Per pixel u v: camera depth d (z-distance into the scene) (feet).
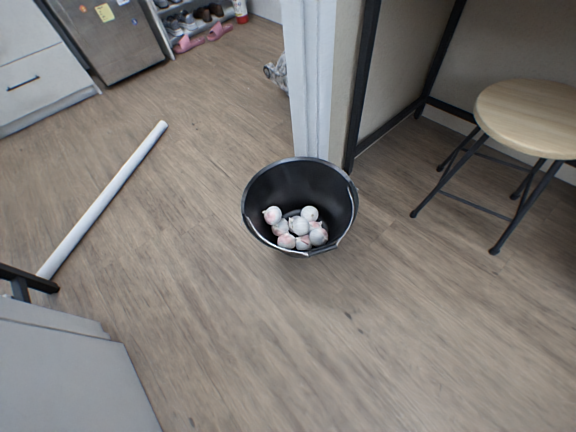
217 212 3.864
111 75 5.883
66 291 3.420
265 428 2.440
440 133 4.264
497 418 2.310
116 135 5.149
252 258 3.400
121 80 6.331
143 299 3.250
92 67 5.889
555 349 2.537
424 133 4.302
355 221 3.539
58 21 5.321
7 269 2.842
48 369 1.870
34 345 1.908
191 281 3.314
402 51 3.176
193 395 2.642
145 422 2.367
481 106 2.359
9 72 4.888
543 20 2.801
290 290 3.120
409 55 3.343
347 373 2.608
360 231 3.449
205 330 2.973
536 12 2.804
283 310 3.003
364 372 2.597
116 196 4.253
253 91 5.485
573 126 2.118
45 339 2.035
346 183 2.982
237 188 4.077
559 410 2.296
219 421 2.505
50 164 4.874
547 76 3.043
